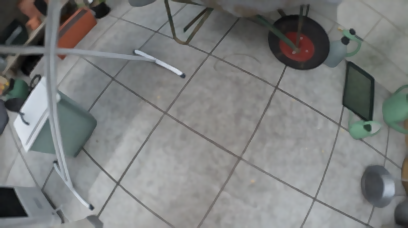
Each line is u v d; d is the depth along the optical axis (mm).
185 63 1010
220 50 1044
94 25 1194
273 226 679
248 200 731
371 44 793
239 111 893
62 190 730
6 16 776
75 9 1363
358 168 752
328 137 827
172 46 1064
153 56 1039
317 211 689
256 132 850
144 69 1003
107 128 869
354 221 644
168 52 1046
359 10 691
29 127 501
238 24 1134
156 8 1234
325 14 865
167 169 790
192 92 938
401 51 658
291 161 790
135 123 878
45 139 561
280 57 952
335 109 888
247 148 822
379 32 695
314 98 915
